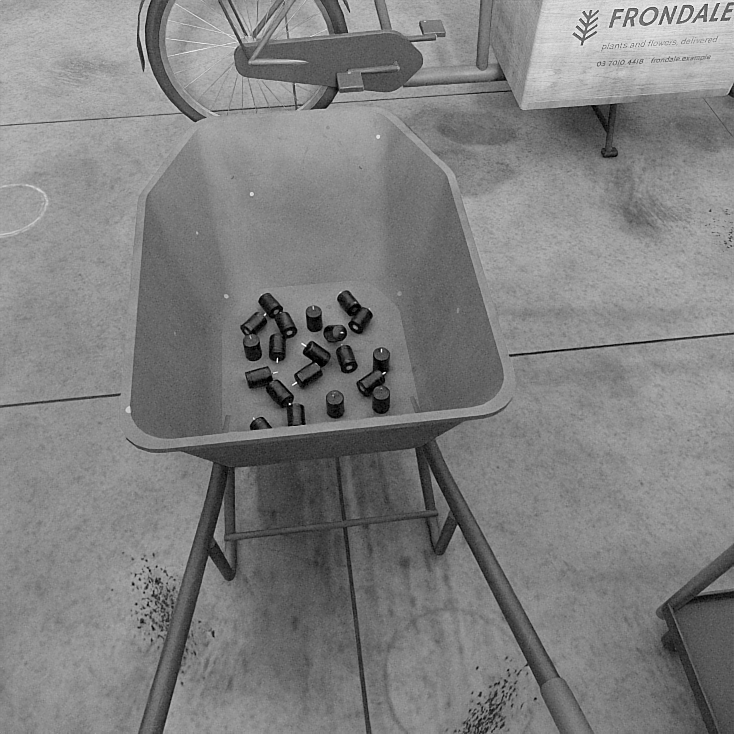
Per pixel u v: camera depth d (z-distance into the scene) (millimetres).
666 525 1575
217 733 1314
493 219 2213
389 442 1191
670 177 2347
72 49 2845
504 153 2425
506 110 2587
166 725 1322
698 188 2312
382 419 1041
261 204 1528
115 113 2566
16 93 2645
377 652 1405
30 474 1649
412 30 2950
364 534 1559
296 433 1026
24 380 1818
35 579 1494
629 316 1962
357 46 2177
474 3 3101
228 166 1519
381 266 1540
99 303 1985
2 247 2125
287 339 1444
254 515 1587
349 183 1542
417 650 1407
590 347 1899
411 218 1477
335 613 1452
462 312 1258
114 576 1499
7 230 2173
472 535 1107
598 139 2478
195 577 1059
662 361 1864
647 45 2033
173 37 2907
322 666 1388
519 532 1564
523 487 1633
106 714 1333
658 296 2010
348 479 1644
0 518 1580
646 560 1525
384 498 1613
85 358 1863
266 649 1407
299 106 2598
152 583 1489
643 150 2439
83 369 1840
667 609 1283
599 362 1861
